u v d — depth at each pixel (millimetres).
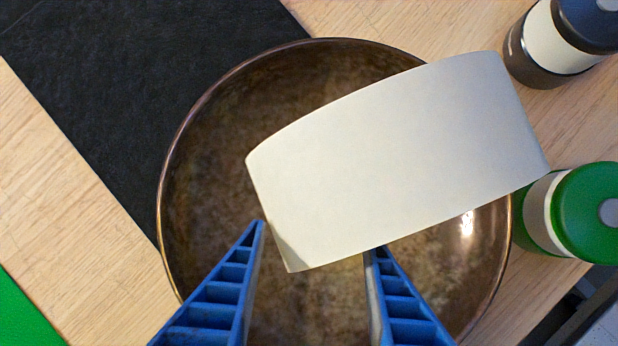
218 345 141
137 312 450
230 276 173
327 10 469
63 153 463
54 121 461
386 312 155
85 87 463
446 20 466
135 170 456
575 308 1279
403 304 163
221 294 162
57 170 462
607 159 452
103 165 457
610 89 457
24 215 459
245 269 172
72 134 460
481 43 463
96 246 455
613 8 345
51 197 460
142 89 462
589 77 459
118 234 456
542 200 370
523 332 442
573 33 350
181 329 140
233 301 163
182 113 459
